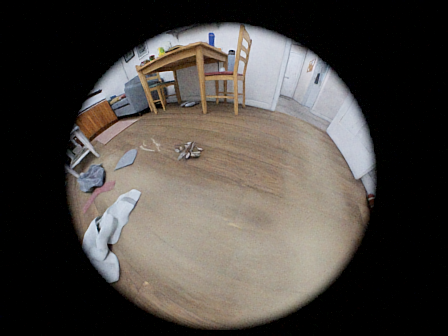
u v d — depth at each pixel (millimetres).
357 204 314
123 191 416
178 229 327
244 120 873
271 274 220
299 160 545
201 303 168
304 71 1819
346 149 571
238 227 335
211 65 929
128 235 286
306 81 1765
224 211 374
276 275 215
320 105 1330
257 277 220
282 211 360
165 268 234
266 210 369
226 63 809
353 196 352
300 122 1015
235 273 235
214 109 1099
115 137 900
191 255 273
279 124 874
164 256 260
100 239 200
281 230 314
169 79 1249
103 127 1245
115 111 1352
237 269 244
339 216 301
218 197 409
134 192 396
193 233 321
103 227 233
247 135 694
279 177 465
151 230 314
